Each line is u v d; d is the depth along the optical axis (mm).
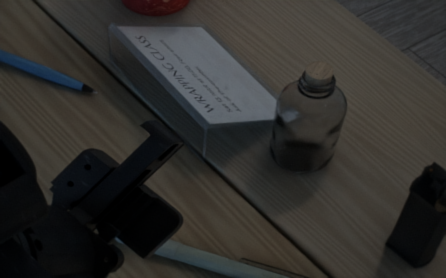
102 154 490
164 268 621
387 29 1719
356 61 725
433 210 567
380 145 681
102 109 693
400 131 689
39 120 686
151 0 724
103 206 469
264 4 756
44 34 732
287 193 656
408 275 622
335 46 733
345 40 737
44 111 690
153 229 482
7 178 344
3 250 357
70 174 481
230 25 742
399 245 623
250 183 660
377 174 667
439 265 627
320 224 643
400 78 717
